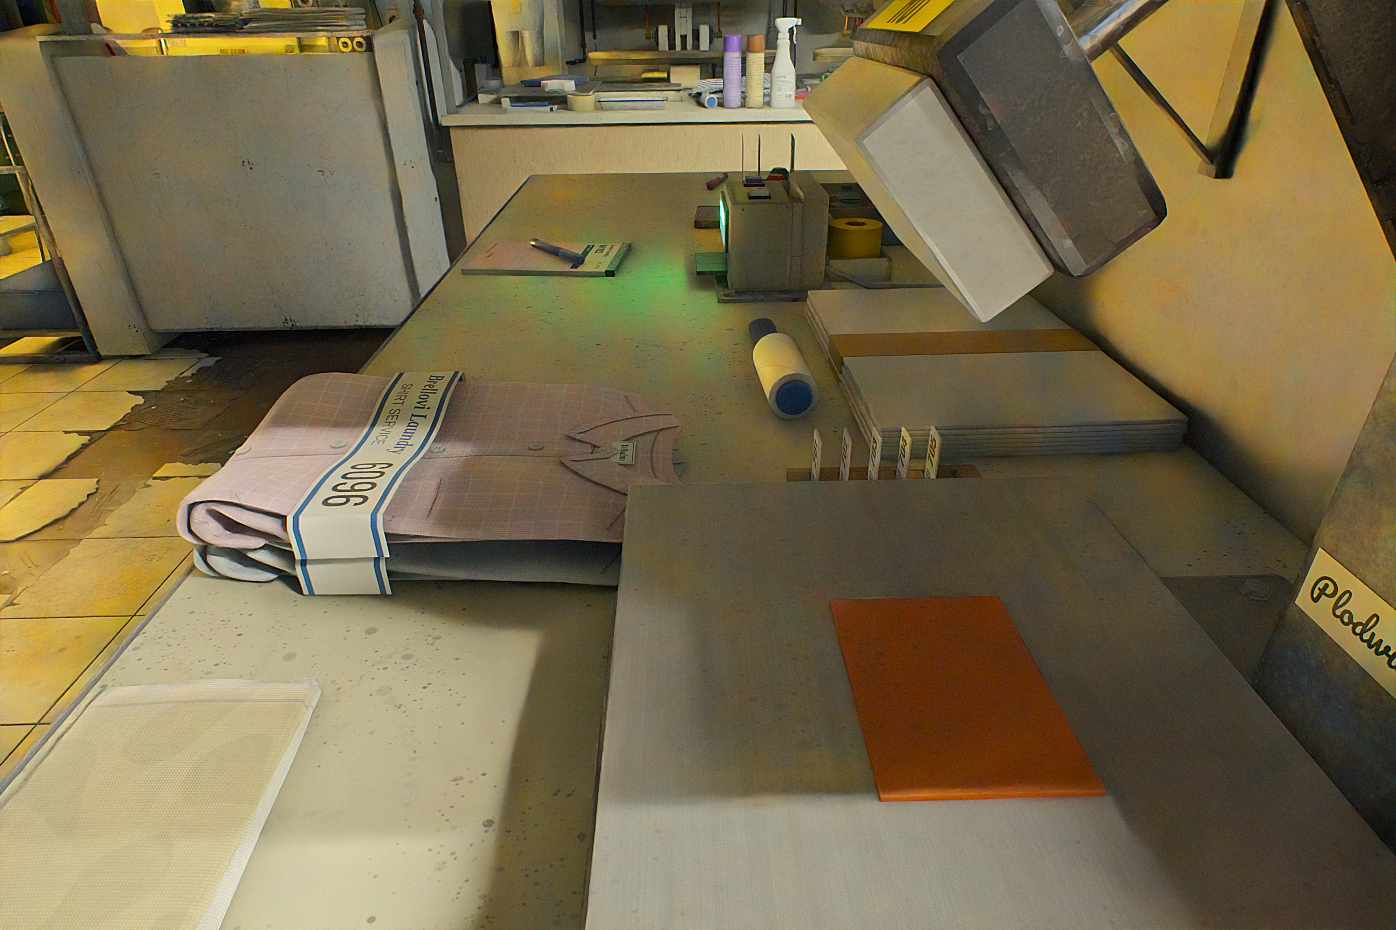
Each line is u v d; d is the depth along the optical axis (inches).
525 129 115.05
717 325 36.88
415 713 16.68
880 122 7.32
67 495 93.54
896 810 11.16
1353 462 12.98
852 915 9.88
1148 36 28.42
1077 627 14.39
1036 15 6.75
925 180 7.57
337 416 24.47
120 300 124.62
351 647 18.44
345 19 107.83
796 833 10.87
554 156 116.91
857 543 16.72
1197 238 25.96
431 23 186.29
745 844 10.74
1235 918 9.79
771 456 26.06
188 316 127.70
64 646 71.09
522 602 19.77
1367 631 12.74
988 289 8.09
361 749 15.89
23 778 15.37
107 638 71.94
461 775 15.32
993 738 12.09
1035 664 13.43
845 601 14.91
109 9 210.86
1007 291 8.11
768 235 38.99
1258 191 23.18
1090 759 11.88
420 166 115.99
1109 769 11.72
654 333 36.06
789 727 12.47
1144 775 11.62
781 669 13.57
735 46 112.49
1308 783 11.47
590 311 38.80
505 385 26.51
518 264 44.95
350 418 24.49
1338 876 10.25
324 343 135.68
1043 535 16.90
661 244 49.68
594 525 19.70
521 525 19.60
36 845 13.44
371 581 19.67
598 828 10.98
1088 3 8.38
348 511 18.84
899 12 8.75
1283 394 22.38
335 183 118.38
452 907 13.06
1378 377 19.31
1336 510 13.33
